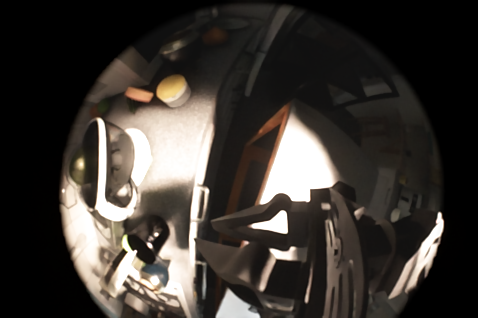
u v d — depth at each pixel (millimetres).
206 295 1391
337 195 74
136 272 202
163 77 145
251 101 976
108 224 142
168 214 247
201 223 647
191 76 167
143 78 97
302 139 220
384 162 909
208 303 1251
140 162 164
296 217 84
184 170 230
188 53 86
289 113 204
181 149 217
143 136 164
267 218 93
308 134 219
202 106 199
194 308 388
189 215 272
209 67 167
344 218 56
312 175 245
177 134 206
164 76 145
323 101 889
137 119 166
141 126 176
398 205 509
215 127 381
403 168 493
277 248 102
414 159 381
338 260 53
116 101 110
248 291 61
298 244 93
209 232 1266
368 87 471
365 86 499
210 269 1425
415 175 393
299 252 304
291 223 88
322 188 112
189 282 319
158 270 192
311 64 363
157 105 171
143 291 292
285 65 721
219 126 450
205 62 158
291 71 752
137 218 230
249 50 269
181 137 210
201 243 79
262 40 235
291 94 701
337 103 1097
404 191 447
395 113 435
